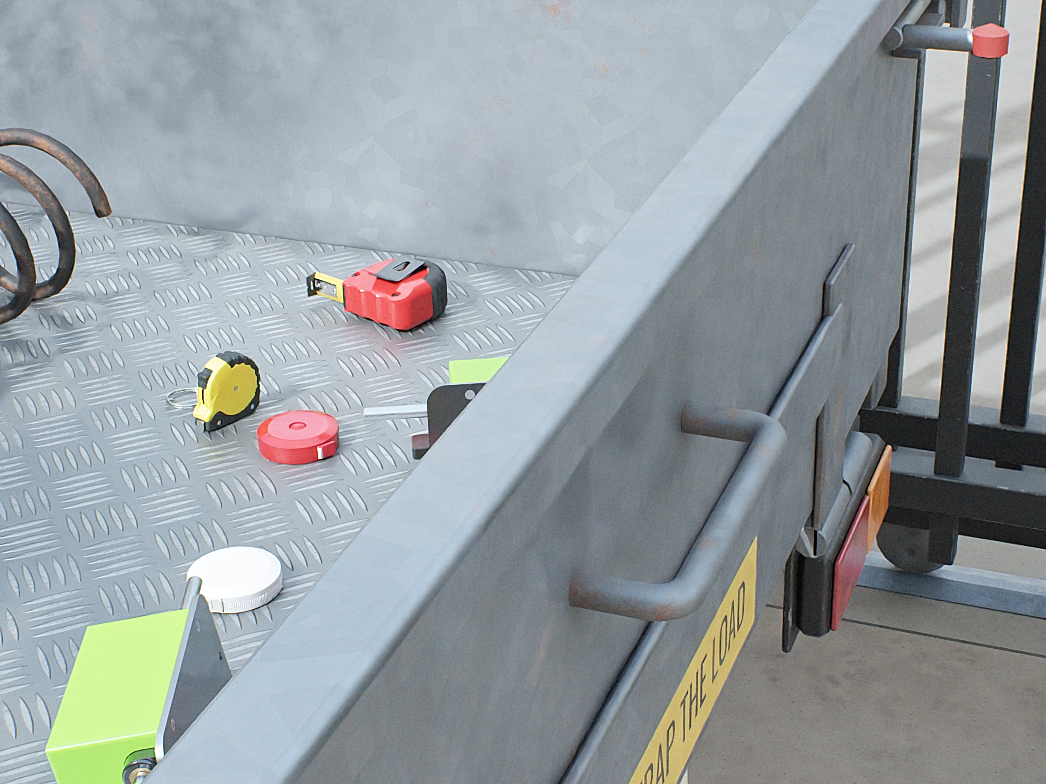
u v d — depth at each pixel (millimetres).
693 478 839
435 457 560
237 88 1451
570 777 709
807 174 973
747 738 1749
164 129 1493
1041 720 1761
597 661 737
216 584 1030
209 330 1348
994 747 1728
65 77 1505
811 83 862
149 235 1509
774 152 799
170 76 1469
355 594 496
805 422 1021
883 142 1168
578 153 1369
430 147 1412
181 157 1498
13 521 1121
